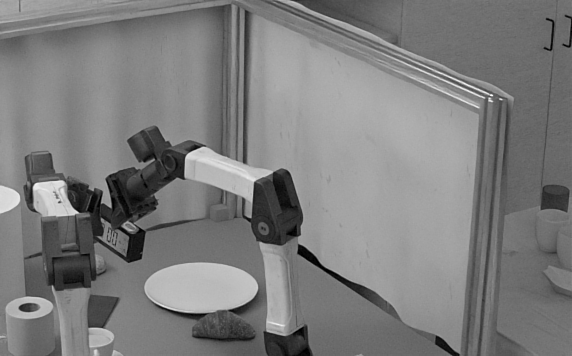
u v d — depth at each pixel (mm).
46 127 3539
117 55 3577
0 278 3289
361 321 3338
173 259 3629
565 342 3295
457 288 3160
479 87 2935
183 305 3380
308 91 3537
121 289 3463
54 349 3174
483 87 2976
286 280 2841
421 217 3224
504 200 2969
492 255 2997
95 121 3620
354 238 3496
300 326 2898
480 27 4319
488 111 2870
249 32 3724
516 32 4411
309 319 3342
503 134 2899
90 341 3077
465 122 3031
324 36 3335
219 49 3742
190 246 3704
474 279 3009
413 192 3226
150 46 3633
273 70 3639
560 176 4737
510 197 4633
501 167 2926
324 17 3414
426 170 3183
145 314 3345
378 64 3160
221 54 3752
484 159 2909
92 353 3032
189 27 3666
